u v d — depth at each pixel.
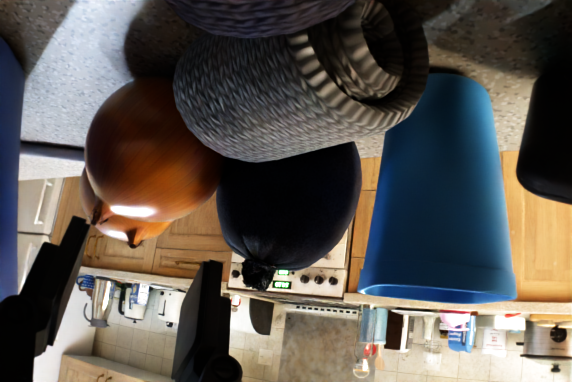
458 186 0.182
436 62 0.200
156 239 2.426
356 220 1.935
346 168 0.239
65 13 0.195
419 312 1.718
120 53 0.226
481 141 0.190
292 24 0.104
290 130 0.160
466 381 2.036
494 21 0.166
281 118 0.155
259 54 0.144
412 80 0.167
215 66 0.162
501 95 0.217
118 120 0.213
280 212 0.225
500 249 0.175
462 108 0.194
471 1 0.158
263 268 0.240
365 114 0.149
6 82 0.218
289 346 2.509
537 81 0.184
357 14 0.137
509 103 0.222
